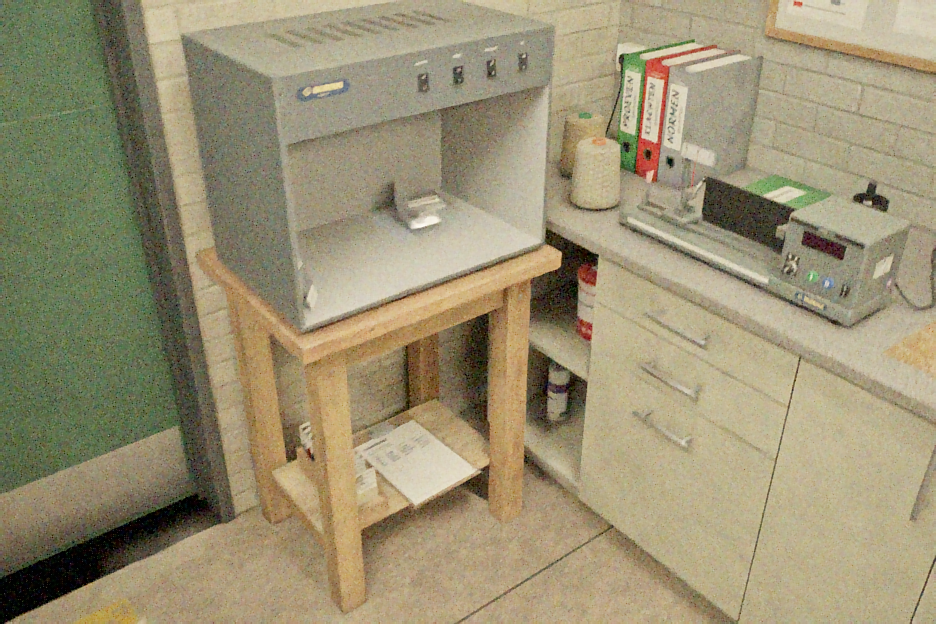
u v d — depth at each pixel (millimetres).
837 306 1703
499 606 2252
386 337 1954
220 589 2301
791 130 2317
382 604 2258
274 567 2367
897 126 2084
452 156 2280
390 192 2267
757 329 1749
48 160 1963
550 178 2398
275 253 1740
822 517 1792
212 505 2541
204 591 2295
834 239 1660
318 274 1948
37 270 2049
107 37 1905
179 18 1861
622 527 2360
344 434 1964
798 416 1760
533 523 2511
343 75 1578
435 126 2269
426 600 2269
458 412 2961
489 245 2074
